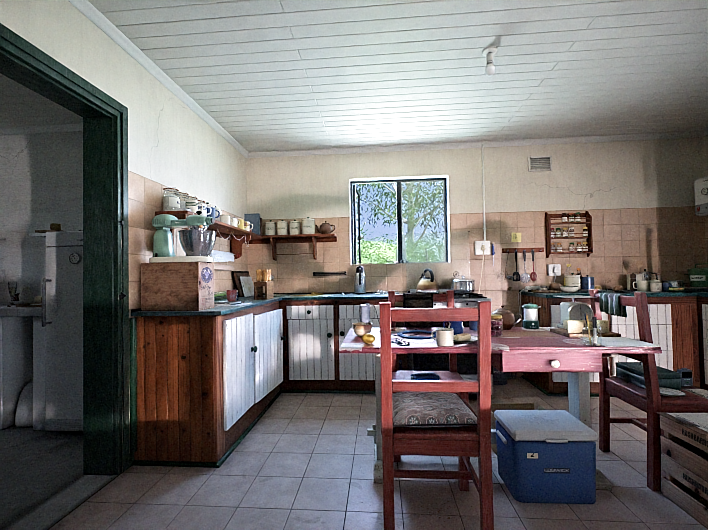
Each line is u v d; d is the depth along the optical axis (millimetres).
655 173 3622
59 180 3189
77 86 1739
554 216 3680
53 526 1559
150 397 2080
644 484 1792
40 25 1559
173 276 2112
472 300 3022
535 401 2976
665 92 2765
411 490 1775
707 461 1469
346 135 3501
